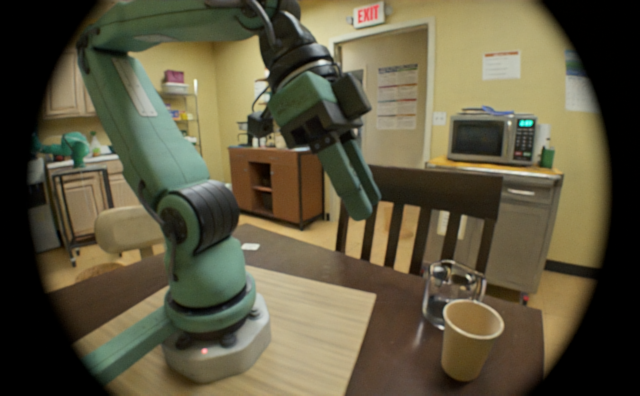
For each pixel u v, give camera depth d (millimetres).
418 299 514
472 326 360
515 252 1453
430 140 2248
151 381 310
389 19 2236
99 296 503
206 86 3854
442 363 350
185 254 321
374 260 2182
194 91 3711
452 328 318
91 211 2363
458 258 1675
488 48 1831
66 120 2468
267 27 211
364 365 364
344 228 787
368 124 3975
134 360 270
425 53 3268
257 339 360
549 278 1752
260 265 660
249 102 3581
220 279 335
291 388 317
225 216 338
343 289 538
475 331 357
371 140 3998
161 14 261
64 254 2179
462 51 1949
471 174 611
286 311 473
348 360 362
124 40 315
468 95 1999
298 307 484
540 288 1648
